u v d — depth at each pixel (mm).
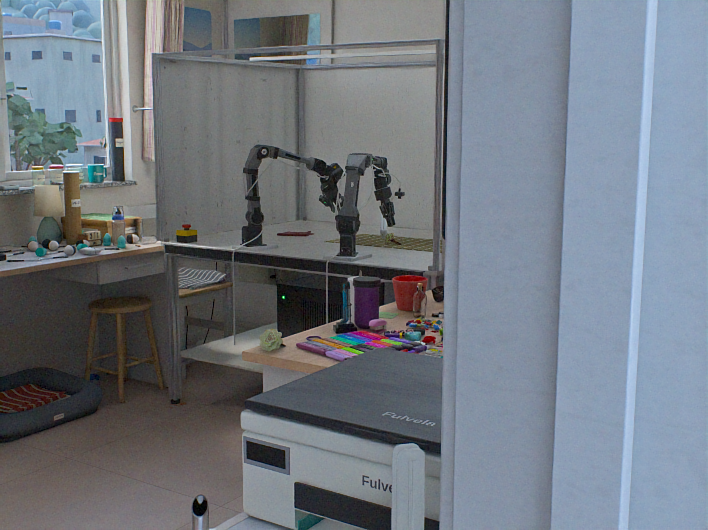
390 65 4554
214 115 4363
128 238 4271
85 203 4598
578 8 344
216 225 4450
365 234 4369
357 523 938
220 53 3775
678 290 350
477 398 405
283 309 4308
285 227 4672
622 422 357
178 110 4149
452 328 415
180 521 3006
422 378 1100
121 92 4805
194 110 4249
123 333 4509
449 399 421
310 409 982
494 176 386
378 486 924
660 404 360
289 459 986
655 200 350
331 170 3989
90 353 4352
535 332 385
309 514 988
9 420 3712
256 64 4543
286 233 4346
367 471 930
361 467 934
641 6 331
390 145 4655
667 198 347
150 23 4721
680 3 335
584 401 365
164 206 4095
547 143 371
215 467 3471
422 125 4535
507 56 376
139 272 4190
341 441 943
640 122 337
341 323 2485
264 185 4722
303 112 4910
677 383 355
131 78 4776
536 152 374
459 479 416
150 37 4733
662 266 352
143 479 3354
